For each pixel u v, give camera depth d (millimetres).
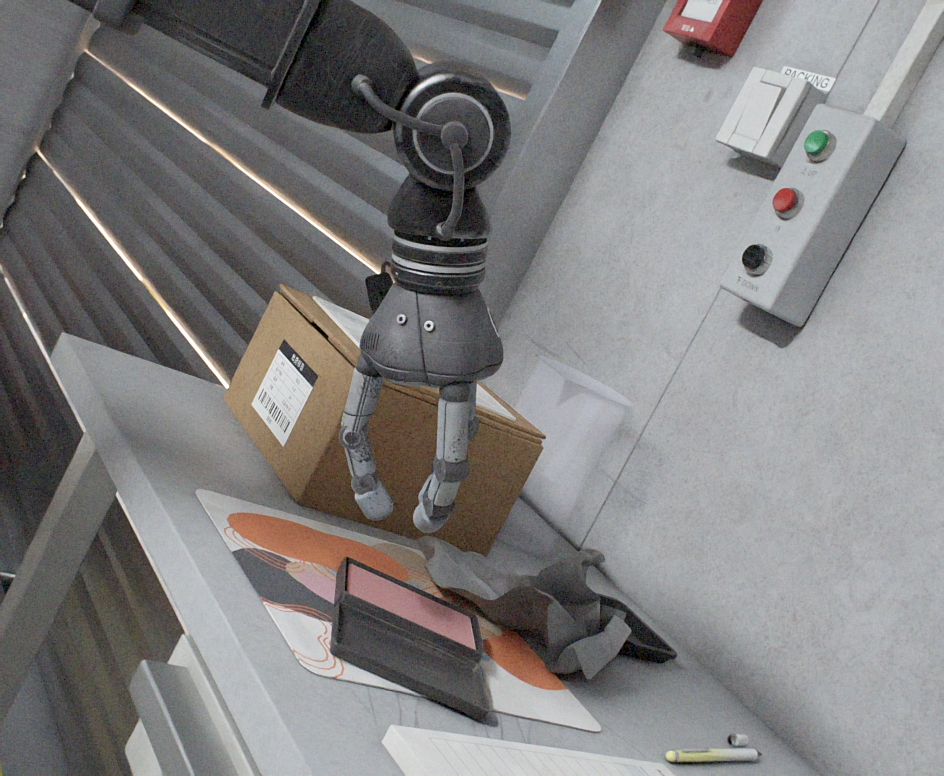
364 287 1815
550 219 1598
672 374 1343
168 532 871
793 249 1188
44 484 2577
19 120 3790
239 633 760
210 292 2256
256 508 980
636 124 1527
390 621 862
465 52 1834
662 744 935
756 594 1166
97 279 2752
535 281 1589
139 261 2590
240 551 880
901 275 1151
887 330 1144
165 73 2882
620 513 1339
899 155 1197
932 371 1094
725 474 1241
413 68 719
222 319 2189
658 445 1326
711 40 1404
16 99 3765
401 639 861
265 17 701
